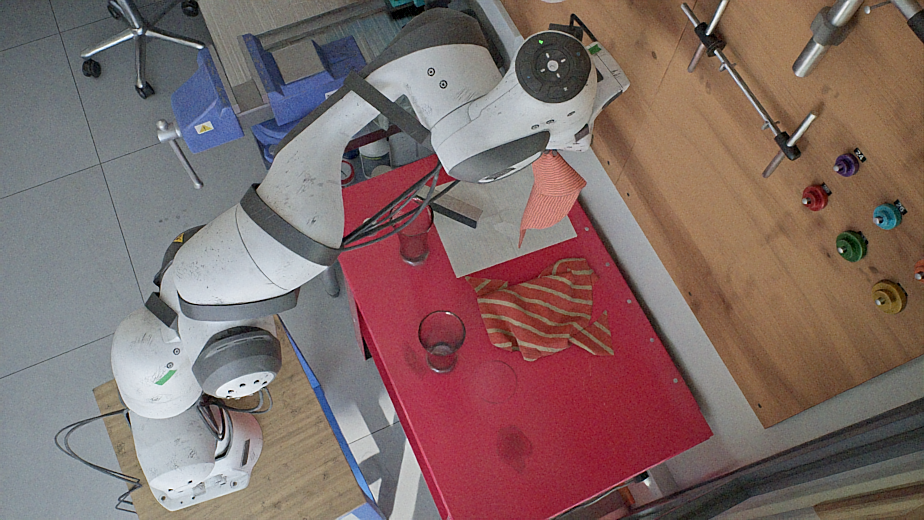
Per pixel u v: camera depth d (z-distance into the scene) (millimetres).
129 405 988
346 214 1491
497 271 1450
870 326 842
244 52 1400
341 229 799
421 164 1543
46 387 2190
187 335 854
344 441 2017
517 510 1270
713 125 977
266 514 1390
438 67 720
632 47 1092
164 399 943
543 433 1325
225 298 778
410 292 1427
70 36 2713
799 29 768
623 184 1299
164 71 2662
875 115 718
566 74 676
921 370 819
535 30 1396
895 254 764
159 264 2359
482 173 733
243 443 1363
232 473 1380
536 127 712
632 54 1100
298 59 1438
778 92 835
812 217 863
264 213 749
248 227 755
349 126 777
